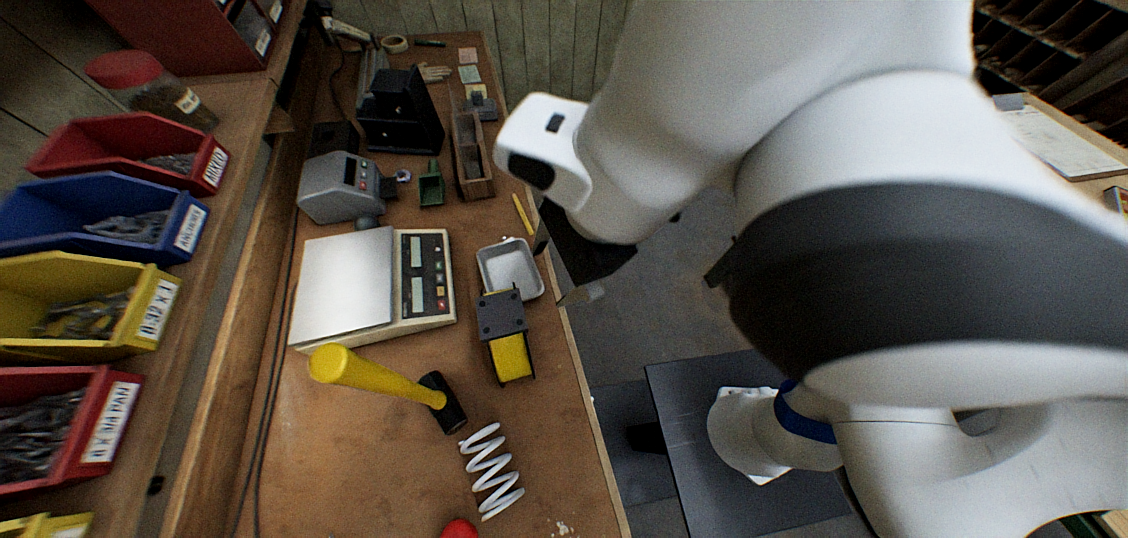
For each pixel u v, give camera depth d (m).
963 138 0.093
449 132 1.050
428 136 0.914
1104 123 2.529
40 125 0.437
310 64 1.112
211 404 0.531
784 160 0.127
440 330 0.701
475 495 0.552
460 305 0.734
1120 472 0.229
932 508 0.285
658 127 0.133
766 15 0.094
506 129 0.186
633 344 1.631
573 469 0.580
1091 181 0.727
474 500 0.548
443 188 0.888
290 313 0.690
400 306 0.660
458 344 0.687
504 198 0.913
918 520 0.289
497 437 0.600
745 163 0.157
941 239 0.076
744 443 0.548
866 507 0.329
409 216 0.860
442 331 0.700
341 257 0.686
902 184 0.089
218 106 0.543
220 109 0.539
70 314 0.340
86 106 0.493
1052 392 0.084
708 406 0.670
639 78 0.127
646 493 1.293
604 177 0.166
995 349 0.076
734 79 0.109
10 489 0.233
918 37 0.108
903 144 0.098
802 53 0.100
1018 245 0.070
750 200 0.140
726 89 0.112
